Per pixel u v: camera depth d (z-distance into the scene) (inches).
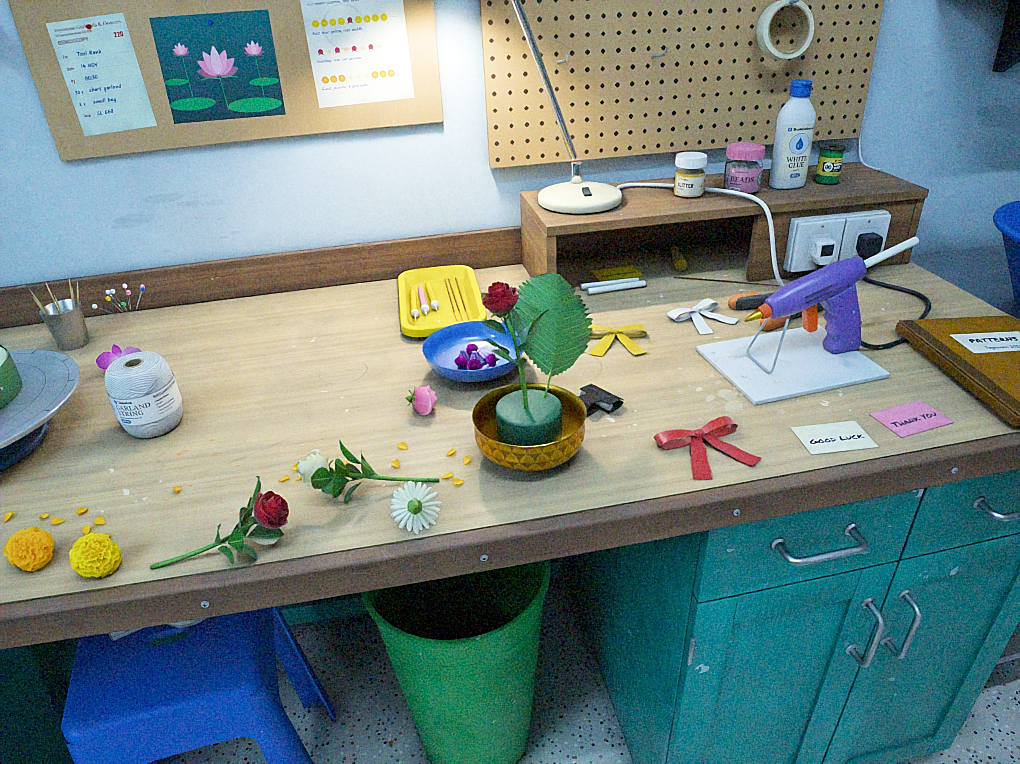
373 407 34.20
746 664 37.42
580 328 30.53
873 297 42.41
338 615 59.30
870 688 41.20
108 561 24.64
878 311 40.73
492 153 44.91
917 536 34.26
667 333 39.48
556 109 41.08
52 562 25.75
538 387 31.28
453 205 47.07
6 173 40.50
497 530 26.35
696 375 35.39
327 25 39.68
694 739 40.01
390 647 43.20
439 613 53.65
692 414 32.40
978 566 36.87
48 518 27.96
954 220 55.55
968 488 33.15
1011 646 49.58
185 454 31.48
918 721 45.46
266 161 43.26
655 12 42.32
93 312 45.27
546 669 59.44
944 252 56.58
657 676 41.41
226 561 25.51
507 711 46.33
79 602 23.98
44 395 31.57
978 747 50.89
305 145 43.24
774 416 31.94
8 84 38.16
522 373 28.17
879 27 46.23
